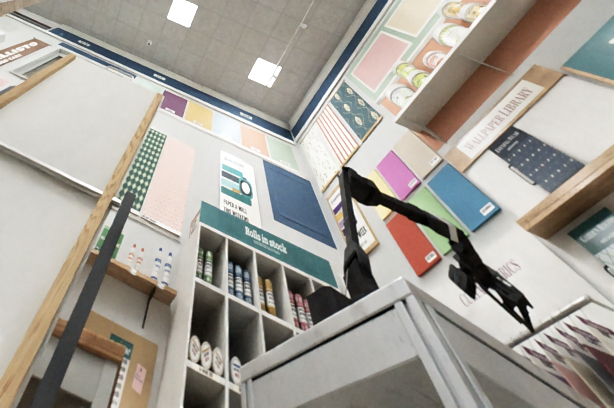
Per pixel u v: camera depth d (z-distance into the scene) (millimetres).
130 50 4284
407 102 2027
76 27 4359
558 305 1117
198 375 1073
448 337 240
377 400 321
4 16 3940
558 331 1001
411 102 1973
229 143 3124
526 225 1232
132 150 706
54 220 512
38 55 3328
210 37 3945
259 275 1679
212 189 2395
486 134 1598
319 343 312
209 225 1671
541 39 1545
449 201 1645
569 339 986
